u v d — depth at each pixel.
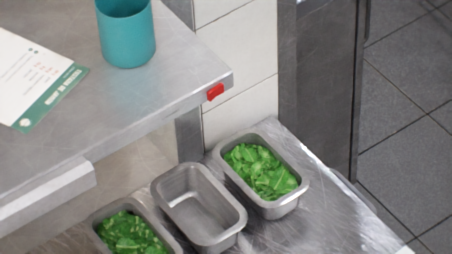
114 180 2.310
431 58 3.740
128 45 1.883
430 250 3.297
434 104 3.622
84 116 1.859
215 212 2.245
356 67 2.932
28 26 1.986
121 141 1.851
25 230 2.244
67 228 2.243
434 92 3.652
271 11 2.213
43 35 1.972
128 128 1.844
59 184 1.786
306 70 2.817
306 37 2.743
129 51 1.892
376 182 3.448
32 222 2.255
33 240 2.229
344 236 2.209
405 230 3.340
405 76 3.697
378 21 3.849
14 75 1.914
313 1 2.681
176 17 1.987
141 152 2.350
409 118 3.592
